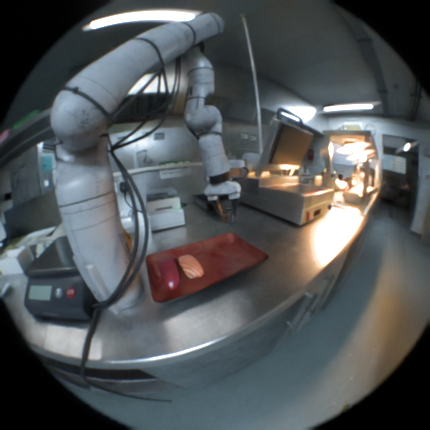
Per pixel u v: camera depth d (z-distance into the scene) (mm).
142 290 198
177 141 2302
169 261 247
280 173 748
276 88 1786
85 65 518
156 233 422
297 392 245
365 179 465
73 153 120
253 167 916
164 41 106
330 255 265
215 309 178
